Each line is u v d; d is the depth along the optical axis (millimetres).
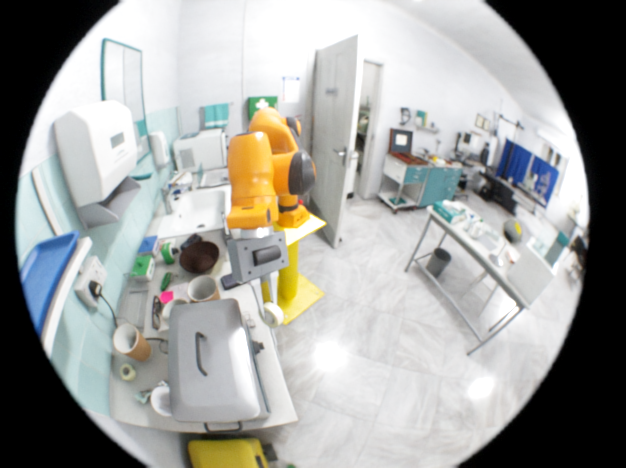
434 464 400
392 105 2350
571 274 1369
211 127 1833
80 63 211
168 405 295
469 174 3185
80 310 303
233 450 442
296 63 1755
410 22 1580
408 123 2585
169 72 1194
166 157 1125
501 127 3326
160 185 1190
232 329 364
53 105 170
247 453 444
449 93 2419
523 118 3400
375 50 1822
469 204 3366
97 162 336
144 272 635
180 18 1029
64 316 224
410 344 1280
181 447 404
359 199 3145
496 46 1085
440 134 2877
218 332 352
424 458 478
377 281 1832
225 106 1757
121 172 484
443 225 1403
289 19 1405
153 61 833
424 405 844
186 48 1287
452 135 2971
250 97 1751
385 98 2264
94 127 294
